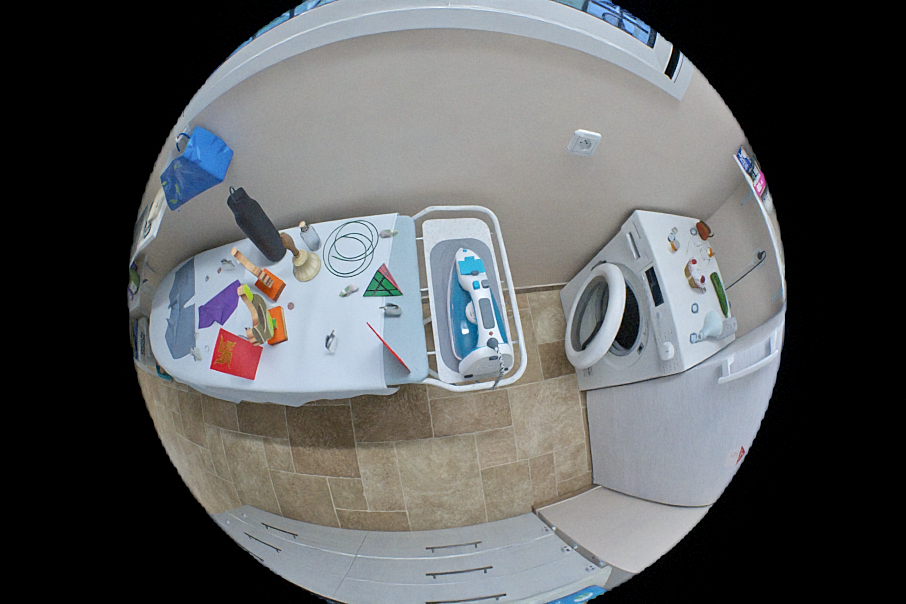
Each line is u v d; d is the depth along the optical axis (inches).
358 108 17.87
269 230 21.87
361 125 19.62
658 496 26.78
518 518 44.49
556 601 12.18
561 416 55.65
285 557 20.01
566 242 44.60
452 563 29.24
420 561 30.13
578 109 19.77
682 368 26.95
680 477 23.07
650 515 24.18
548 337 61.66
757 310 25.44
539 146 24.56
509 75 16.64
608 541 23.04
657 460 30.01
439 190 29.63
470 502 47.81
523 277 56.80
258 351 21.76
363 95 16.78
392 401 54.32
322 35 9.95
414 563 29.29
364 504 45.43
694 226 35.77
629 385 41.43
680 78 11.61
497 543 34.79
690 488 19.49
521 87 17.81
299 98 14.97
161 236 19.97
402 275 26.42
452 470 50.27
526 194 31.93
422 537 40.04
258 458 45.05
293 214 28.15
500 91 18.22
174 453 33.26
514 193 31.57
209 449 41.75
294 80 13.11
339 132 19.69
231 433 45.70
